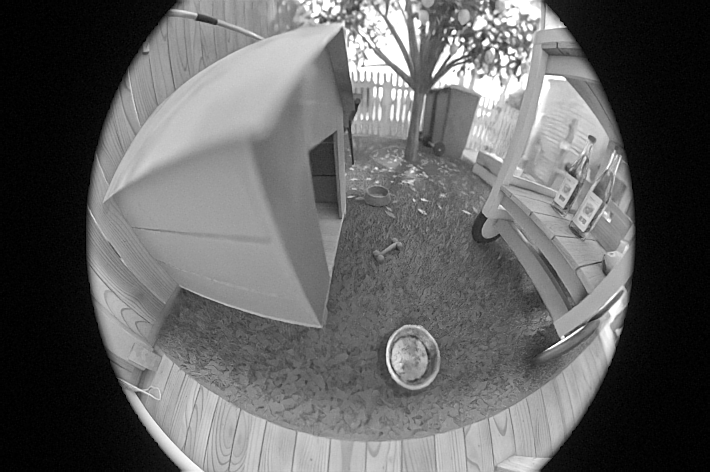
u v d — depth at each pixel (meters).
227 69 0.137
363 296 0.510
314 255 0.323
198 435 0.134
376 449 0.208
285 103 0.154
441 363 0.346
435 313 0.435
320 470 0.167
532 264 0.369
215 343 0.326
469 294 0.499
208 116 0.083
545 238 0.277
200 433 0.141
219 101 0.090
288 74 0.092
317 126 0.283
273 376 0.313
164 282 0.346
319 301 0.364
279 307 0.323
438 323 0.433
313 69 0.214
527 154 2.043
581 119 0.750
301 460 0.178
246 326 0.400
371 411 0.274
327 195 0.789
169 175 0.118
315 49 0.116
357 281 0.552
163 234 0.198
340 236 0.713
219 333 0.363
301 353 0.352
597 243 0.203
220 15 0.279
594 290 0.107
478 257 0.609
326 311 0.439
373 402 0.289
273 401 0.268
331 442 0.217
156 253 0.265
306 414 0.251
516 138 0.331
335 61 0.310
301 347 0.375
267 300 0.306
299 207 0.235
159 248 0.240
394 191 1.034
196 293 0.400
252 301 0.326
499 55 0.574
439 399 0.280
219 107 0.085
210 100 0.096
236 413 0.220
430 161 1.713
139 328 0.198
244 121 0.071
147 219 0.172
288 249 0.203
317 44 0.125
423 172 1.383
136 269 0.227
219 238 0.188
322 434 0.230
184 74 0.280
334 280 0.553
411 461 0.180
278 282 0.246
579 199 0.298
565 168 1.165
